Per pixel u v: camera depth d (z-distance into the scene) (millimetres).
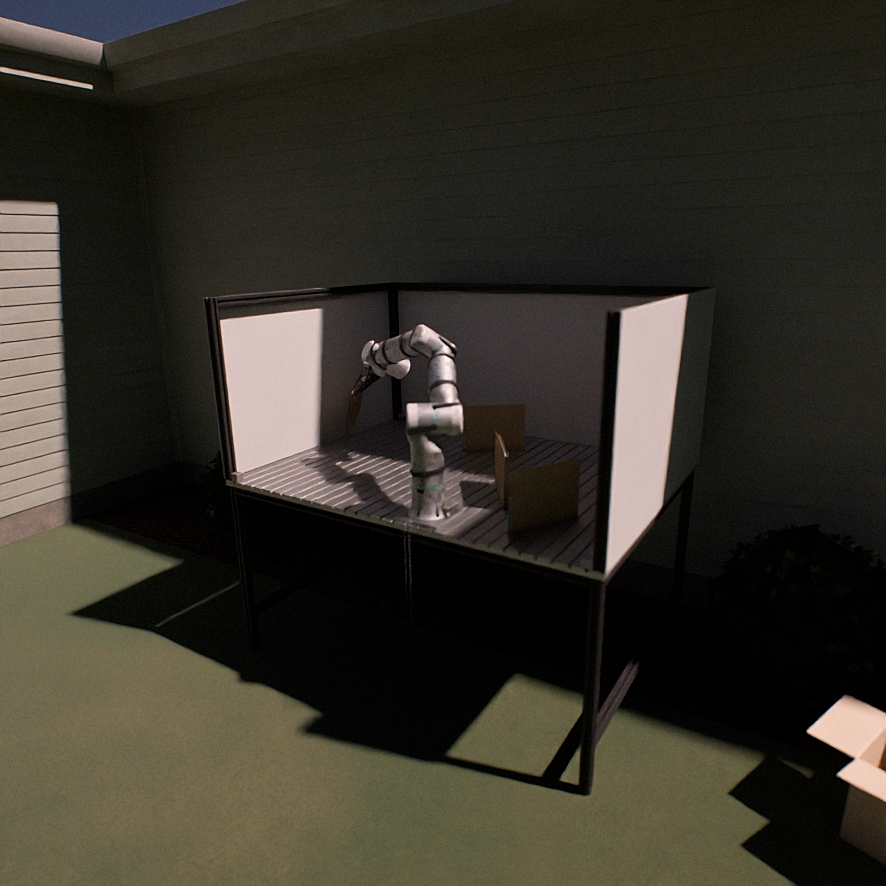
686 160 2966
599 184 3186
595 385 3249
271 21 3327
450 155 3554
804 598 2504
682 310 2374
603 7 2896
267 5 3276
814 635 2401
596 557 2025
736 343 3053
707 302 2727
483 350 3541
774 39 2678
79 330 4623
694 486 3324
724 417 3165
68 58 3837
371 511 2544
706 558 3391
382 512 2532
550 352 3334
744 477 3190
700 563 3412
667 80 2922
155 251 5005
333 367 3436
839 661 2416
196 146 4507
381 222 3891
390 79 3620
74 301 4569
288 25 3356
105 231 4685
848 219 2705
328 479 2914
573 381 3306
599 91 3080
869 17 2504
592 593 2076
